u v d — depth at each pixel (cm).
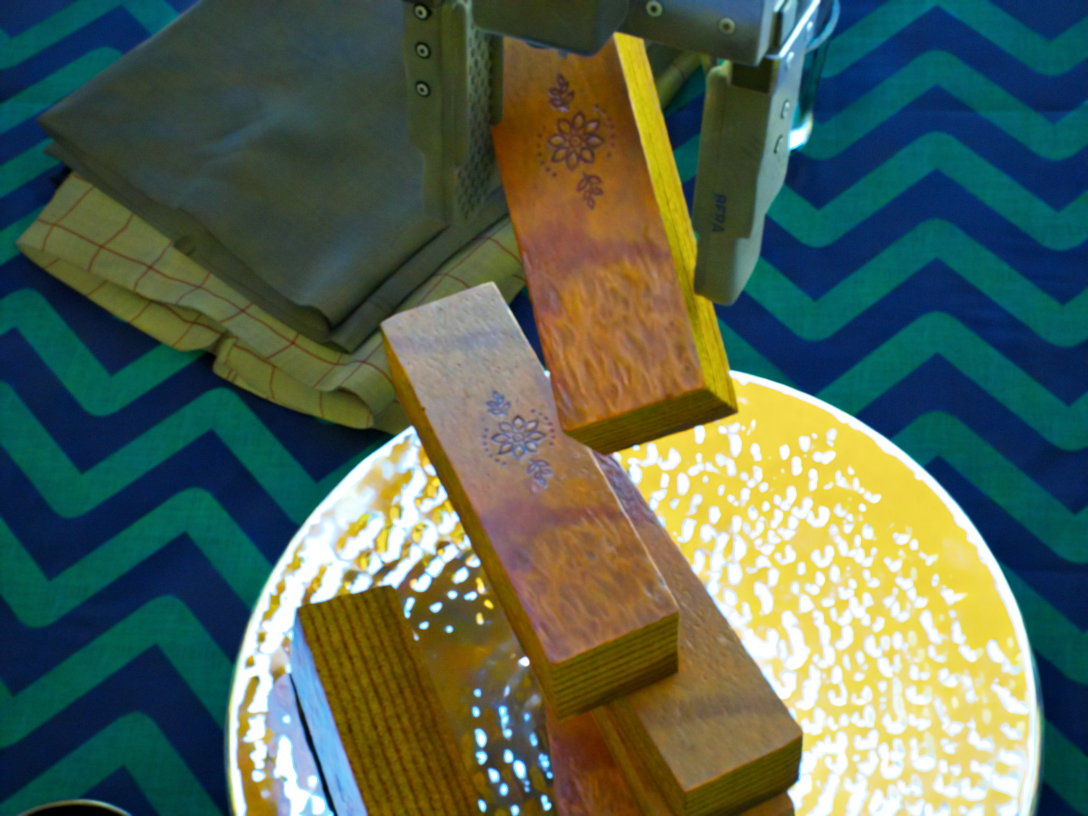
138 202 81.9
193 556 73.5
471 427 56.3
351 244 77.7
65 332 80.8
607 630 51.5
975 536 67.4
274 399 77.1
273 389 77.0
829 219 79.8
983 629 65.7
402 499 71.8
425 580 70.6
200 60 85.8
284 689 67.5
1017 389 73.8
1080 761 64.9
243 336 76.8
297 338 77.3
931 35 85.3
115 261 80.7
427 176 48.6
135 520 74.8
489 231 78.1
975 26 85.3
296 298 77.1
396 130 81.7
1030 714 63.3
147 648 71.4
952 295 76.8
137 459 76.5
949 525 67.9
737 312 77.5
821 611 68.3
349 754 61.1
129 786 68.2
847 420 70.8
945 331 75.8
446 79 46.2
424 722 62.2
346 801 62.3
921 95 83.3
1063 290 76.3
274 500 74.6
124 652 71.4
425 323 59.1
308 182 80.2
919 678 65.8
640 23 41.5
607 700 54.1
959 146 81.3
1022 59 83.8
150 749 68.9
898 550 68.3
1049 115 81.7
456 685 68.6
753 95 42.6
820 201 80.4
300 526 71.0
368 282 75.7
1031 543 69.9
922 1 86.5
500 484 54.8
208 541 73.8
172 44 86.4
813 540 69.6
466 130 47.3
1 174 86.6
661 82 82.7
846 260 78.4
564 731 62.6
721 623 55.8
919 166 80.9
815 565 69.2
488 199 78.5
